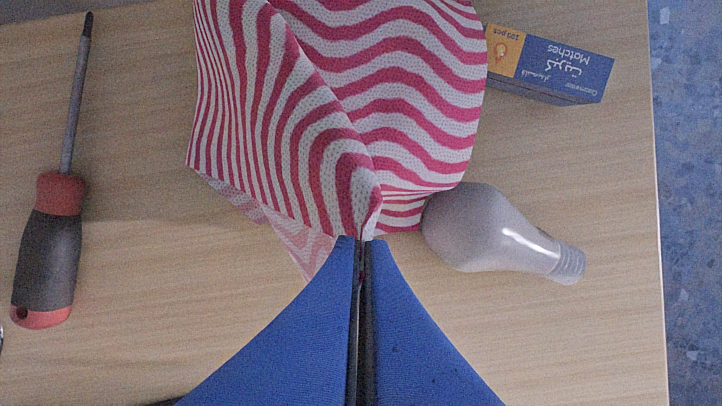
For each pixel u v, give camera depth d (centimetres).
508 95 30.1
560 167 30.8
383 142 23.3
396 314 7.4
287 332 6.6
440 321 32.4
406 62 22.7
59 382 32.9
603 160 30.8
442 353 6.6
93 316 32.2
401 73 22.8
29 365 32.7
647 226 31.5
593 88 25.1
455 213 26.1
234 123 21.1
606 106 30.2
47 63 29.7
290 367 6.0
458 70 23.0
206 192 30.9
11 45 29.5
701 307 122.9
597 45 29.7
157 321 32.3
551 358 32.8
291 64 16.1
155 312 32.2
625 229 31.5
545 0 29.2
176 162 30.6
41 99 30.0
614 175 30.9
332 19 22.4
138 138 30.4
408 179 24.2
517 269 28.7
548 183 31.0
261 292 32.0
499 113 30.3
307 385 5.7
